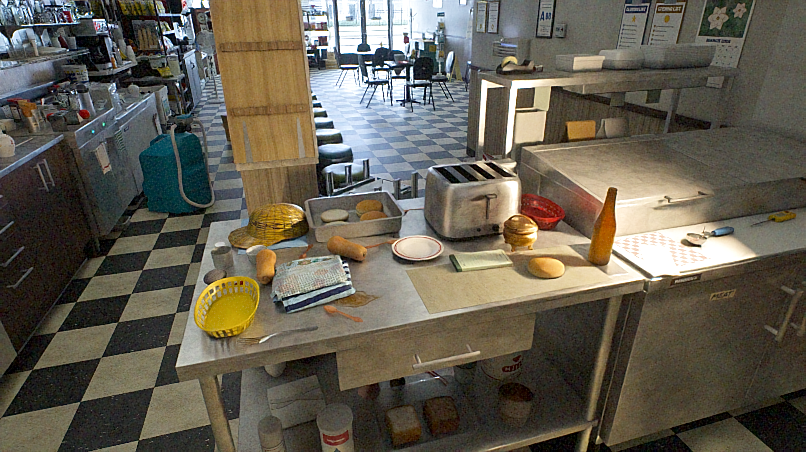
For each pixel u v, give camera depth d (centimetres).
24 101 302.0
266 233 146.1
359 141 618.0
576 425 151.9
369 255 140.7
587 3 316.4
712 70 200.5
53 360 229.9
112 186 351.0
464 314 113.8
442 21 1158.4
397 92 997.8
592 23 314.2
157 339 243.9
